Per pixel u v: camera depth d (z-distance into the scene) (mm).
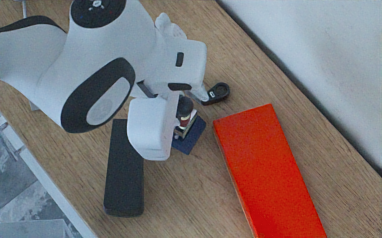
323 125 1220
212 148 1172
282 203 1128
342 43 1055
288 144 1164
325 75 1162
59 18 1205
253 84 1224
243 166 1138
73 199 1103
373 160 1224
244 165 1139
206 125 1184
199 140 1173
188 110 1061
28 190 1891
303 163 1191
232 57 1235
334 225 1163
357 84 1100
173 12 1246
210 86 1209
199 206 1136
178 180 1144
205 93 1182
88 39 781
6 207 1864
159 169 1145
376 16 942
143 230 1107
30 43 820
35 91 815
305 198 1137
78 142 1136
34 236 1213
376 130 1147
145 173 1139
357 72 1076
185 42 925
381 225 1177
